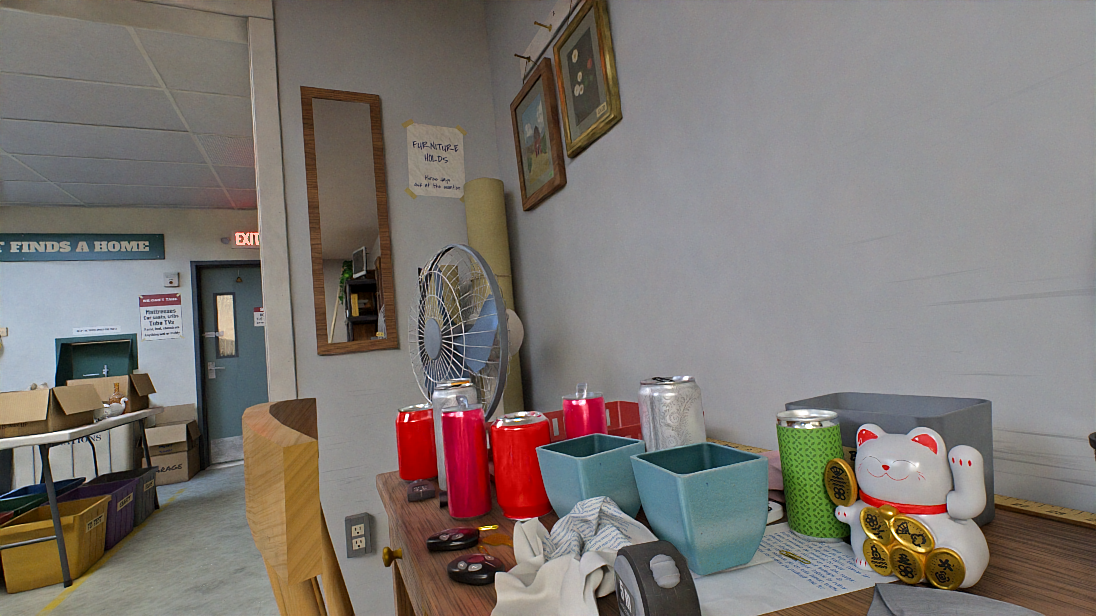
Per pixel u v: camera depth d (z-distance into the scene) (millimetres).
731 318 841
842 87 643
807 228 701
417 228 1696
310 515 306
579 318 1339
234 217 5221
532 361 1662
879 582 366
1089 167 443
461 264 1747
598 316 1246
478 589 415
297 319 1516
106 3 1421
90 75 2723
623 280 1134
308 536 304
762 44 751
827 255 675
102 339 4670
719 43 829
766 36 744
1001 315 506
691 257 922
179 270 4976
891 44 586
